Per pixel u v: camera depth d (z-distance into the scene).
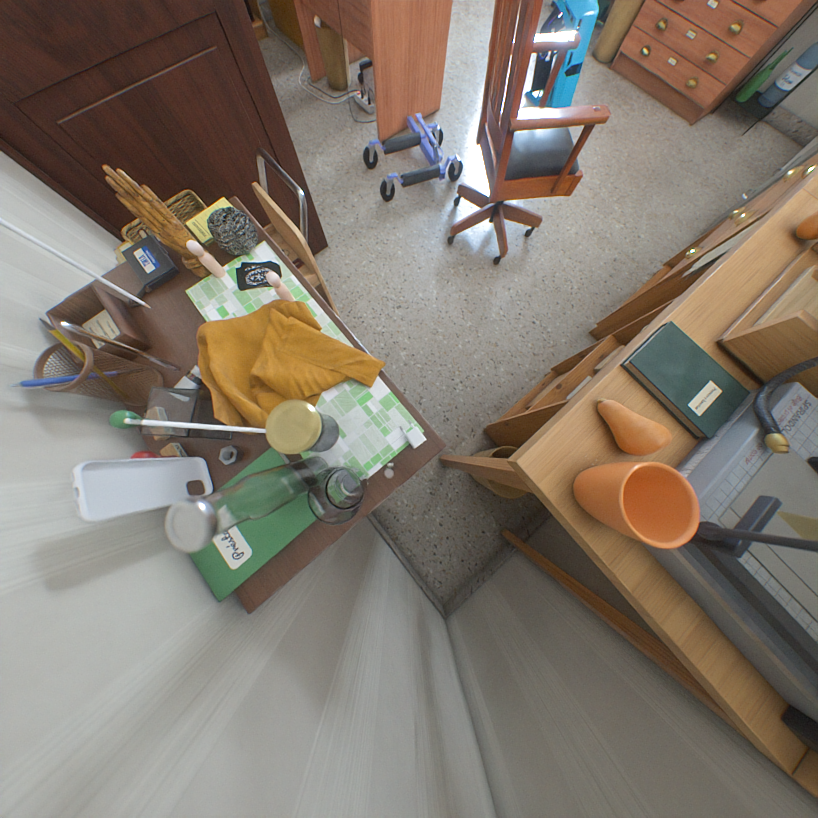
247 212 0.447
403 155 1.667
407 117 1.629
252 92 0.799
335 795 0.266
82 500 0.203
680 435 0.388
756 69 1.699
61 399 0.309
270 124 0.890
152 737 0.190
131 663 0.208
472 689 0.699
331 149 1.673
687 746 0.380
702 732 0.381
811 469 0.317
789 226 0.481
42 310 0.373
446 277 1.462
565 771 0.447
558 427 0.389
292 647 0.350
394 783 0.334
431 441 0.363
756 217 0.721
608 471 0.305
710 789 0.338
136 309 0.403
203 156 0.844
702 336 0.426
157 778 0.178
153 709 0.200
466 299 1.432
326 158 1.655
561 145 1.023
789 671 0.271
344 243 1.507
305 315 0.372
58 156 0.655
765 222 0.486
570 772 0.442
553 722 0.517
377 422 0.365
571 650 0.608
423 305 1.421
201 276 0.414
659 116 1.784
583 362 0.866
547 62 1.685
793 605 0.285
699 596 0.320
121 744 0.176
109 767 0.165
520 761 0.501
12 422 0.250
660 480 0.302
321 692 0.339
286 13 1.783
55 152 0.647
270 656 0.315
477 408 1.297
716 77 1.564
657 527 0.294
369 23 1.250
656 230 1.558
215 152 0.856
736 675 0.320
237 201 0.452
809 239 0.460
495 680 0.676
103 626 0.209
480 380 1.330
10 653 0.163
